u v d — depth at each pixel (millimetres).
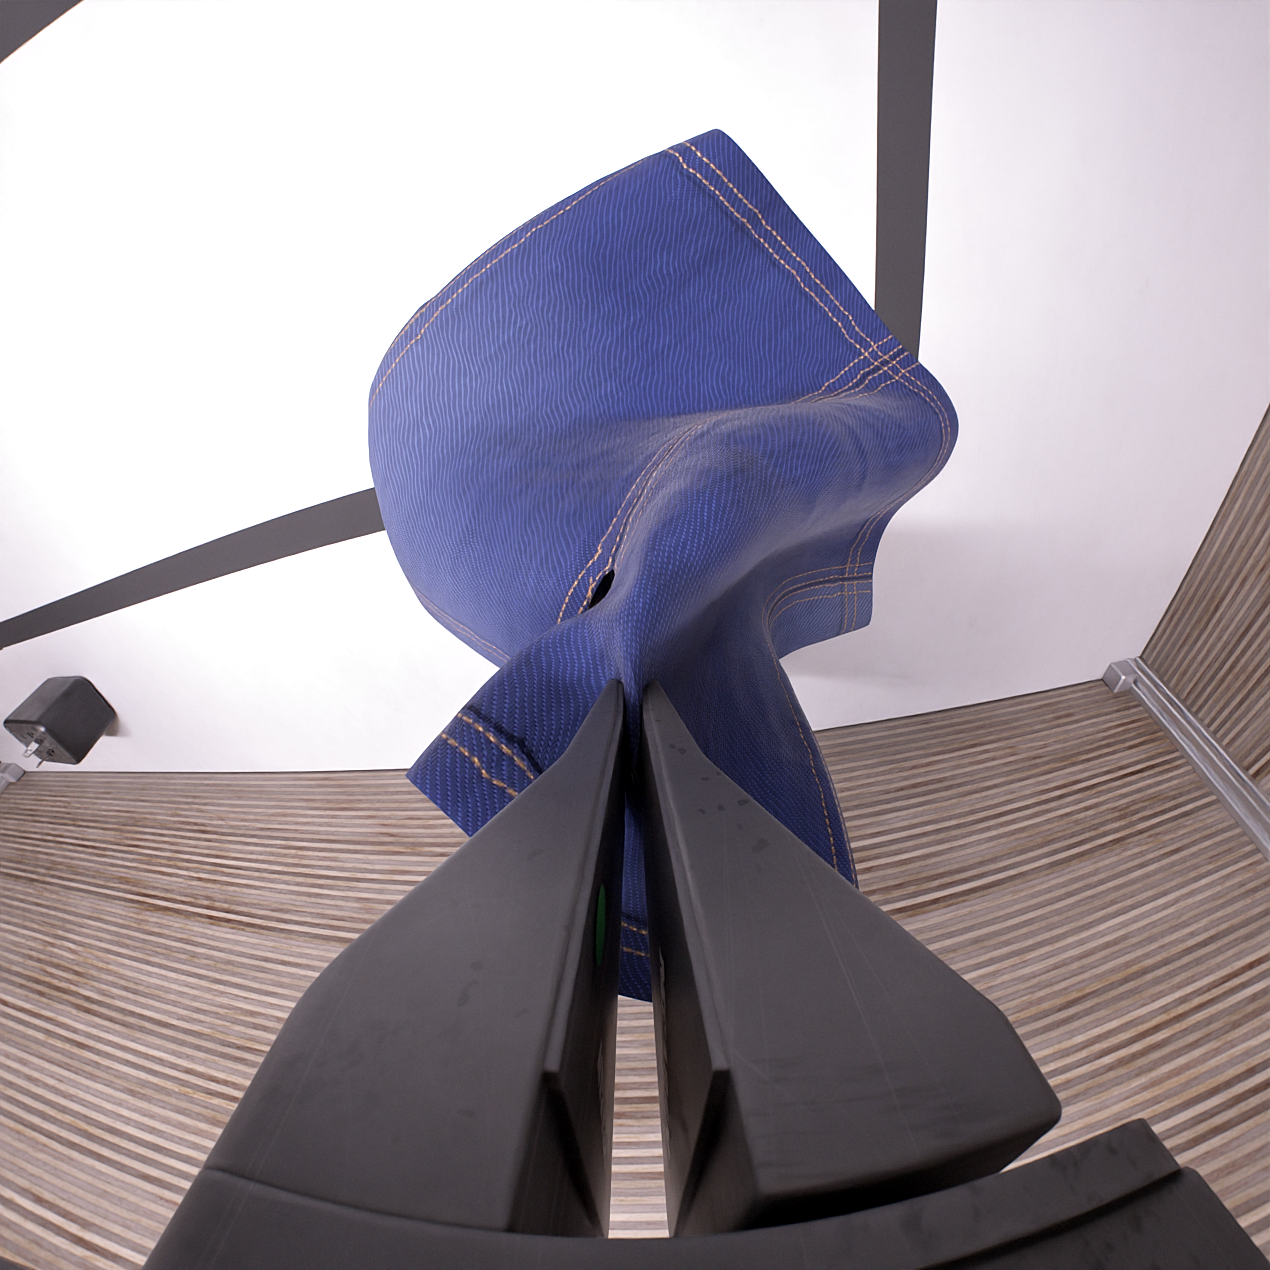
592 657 92
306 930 226
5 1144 110
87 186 90
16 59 61
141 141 87
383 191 117
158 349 135
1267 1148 85
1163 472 188
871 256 140
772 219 127
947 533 218
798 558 205
